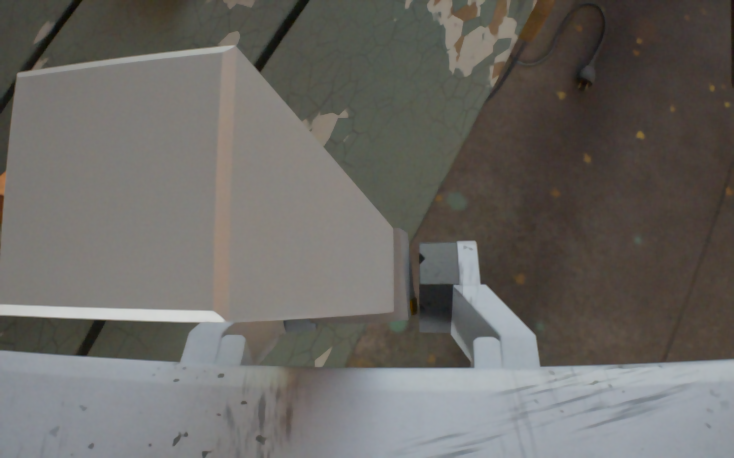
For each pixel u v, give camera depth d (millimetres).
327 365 307
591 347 1008
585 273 1036
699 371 116
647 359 1010
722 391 112
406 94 342
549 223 1051
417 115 339
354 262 97
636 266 1045
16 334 298
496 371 122
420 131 337
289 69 341
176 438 114
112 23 341
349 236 93
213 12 346
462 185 1055
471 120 341
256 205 50
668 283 1042
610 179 1078
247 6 348
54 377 125
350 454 110
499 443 109
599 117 1104
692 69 1147
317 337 310
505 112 1091
